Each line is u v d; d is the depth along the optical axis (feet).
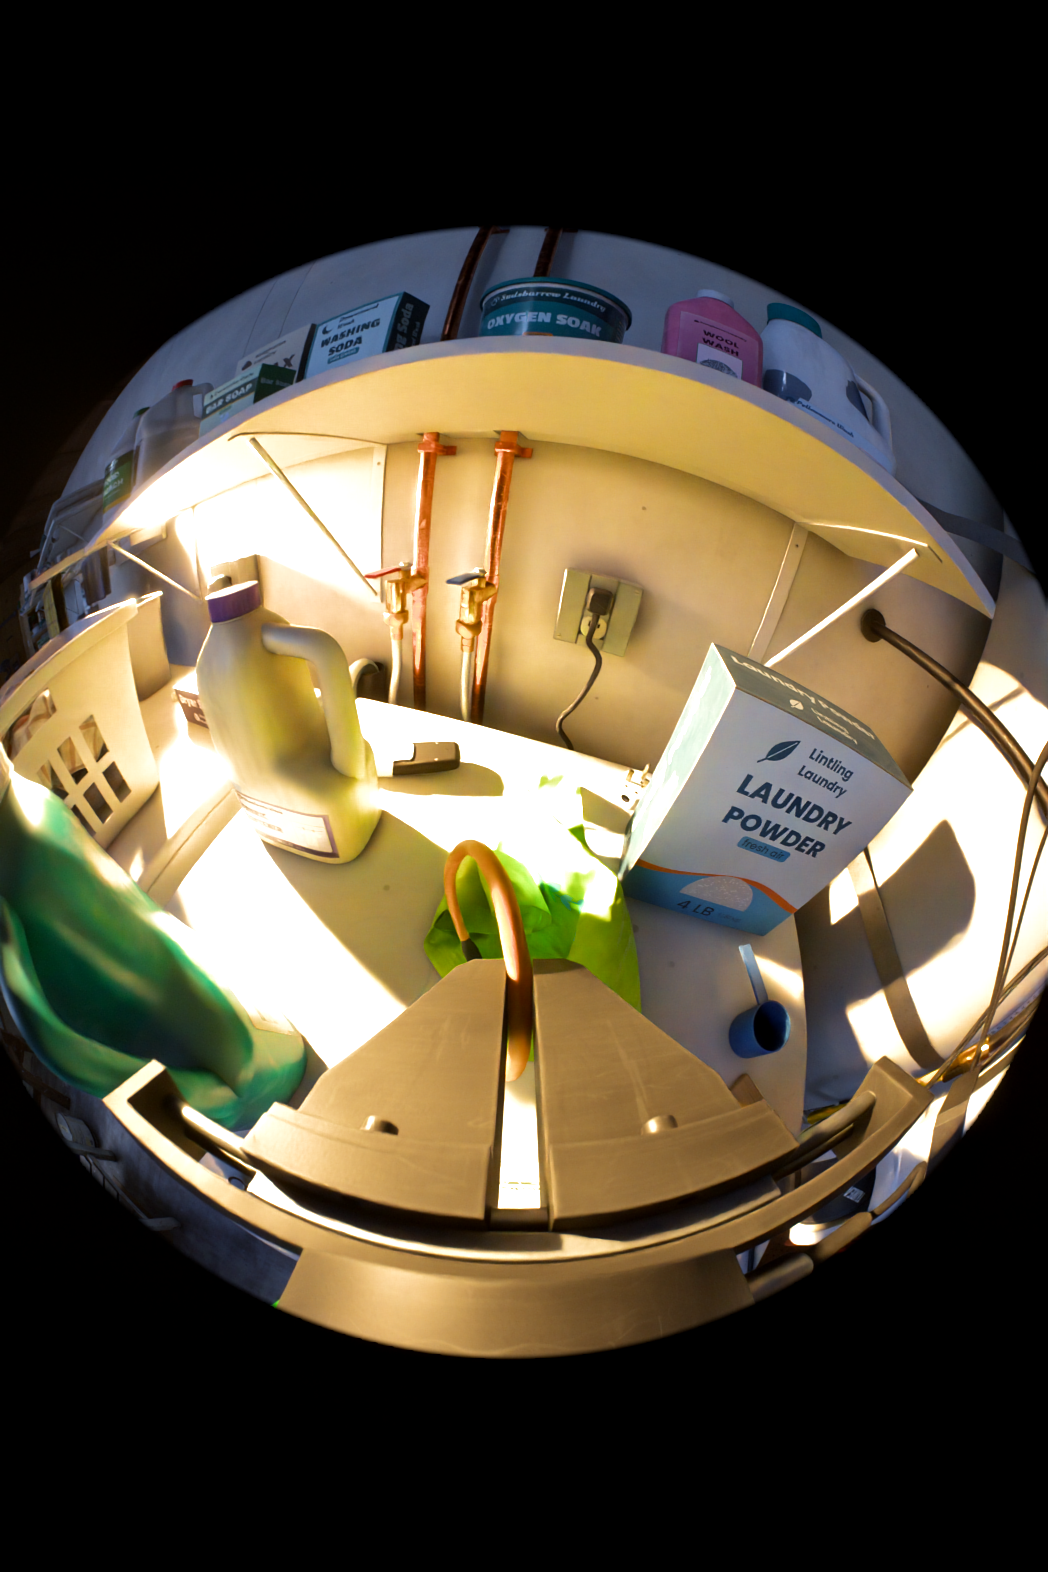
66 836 0.202
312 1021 0.678
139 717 0.880
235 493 1.266
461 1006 0.250
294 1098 0.514
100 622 0.478
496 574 1.395
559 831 0.912
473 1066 0.179
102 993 0.188
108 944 0.225
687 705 0.912
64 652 0.363
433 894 1.014
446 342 0.265
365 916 0.926
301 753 0.830
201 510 1.335
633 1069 0.167
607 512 1.173
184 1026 0.304
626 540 1.238
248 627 0.601
